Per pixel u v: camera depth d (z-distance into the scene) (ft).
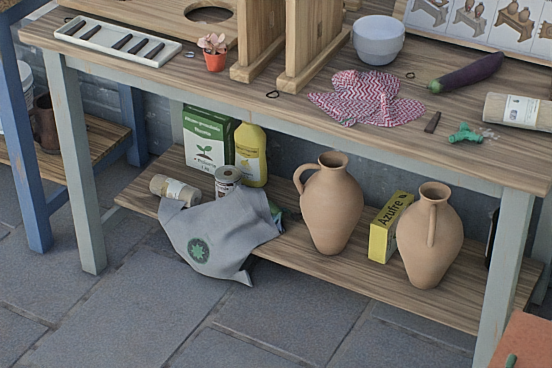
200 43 7.066
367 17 7.211
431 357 8.387
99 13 7.691
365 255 8.655
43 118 9.657
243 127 9.125
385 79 6.979
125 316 8.807
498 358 4.908
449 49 7.356
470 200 8.980
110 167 10.671
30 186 8.981
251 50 6.941
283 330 8.649
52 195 9.500
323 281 9.169
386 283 8.358
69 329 8.680
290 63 6.779
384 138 6.394
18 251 9.542
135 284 9.147
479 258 8.617
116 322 8.746
